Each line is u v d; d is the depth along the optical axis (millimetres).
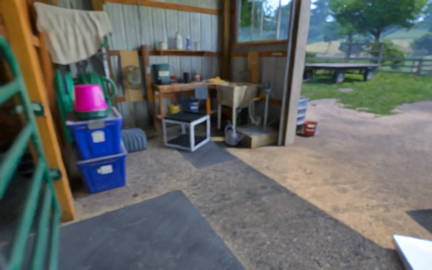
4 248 1594
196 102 4059
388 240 1691
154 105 3996
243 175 2605
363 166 2840
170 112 3921
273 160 2991
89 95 1983
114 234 1726
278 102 3612
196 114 3537
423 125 4596
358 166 2839
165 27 3869
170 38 3953
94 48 2436
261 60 3827
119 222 1851
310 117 5150
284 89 3173
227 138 3525
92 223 1838
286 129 3386
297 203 2110
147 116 4150
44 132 1588
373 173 2669
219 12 4257
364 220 1897
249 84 3934
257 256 1548
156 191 2287
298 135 3955
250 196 2212
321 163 2913
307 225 1836
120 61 3634
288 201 2139
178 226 1812
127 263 1485
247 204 2092
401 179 2542
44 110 1548
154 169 2728
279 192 2281
